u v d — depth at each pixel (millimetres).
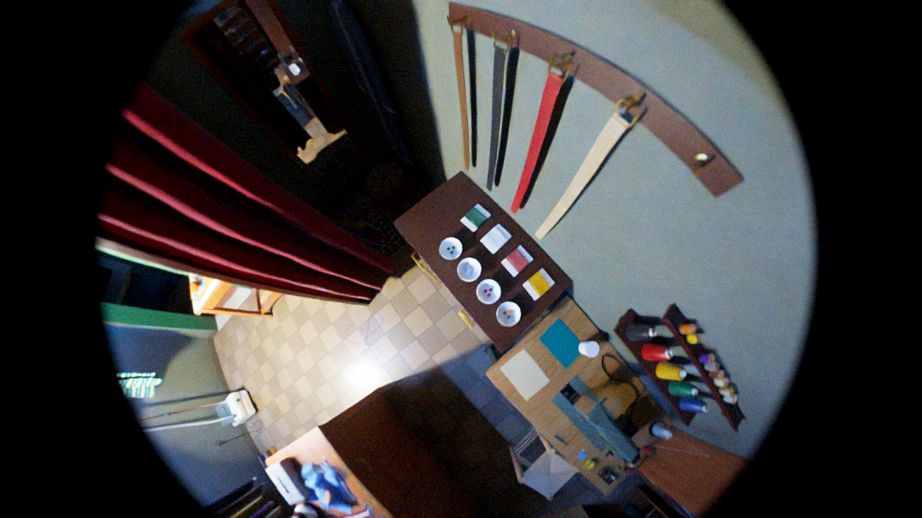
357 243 1097
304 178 1636
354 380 1640
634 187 382
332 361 1699
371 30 704
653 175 324
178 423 811
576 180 464
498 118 533
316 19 790
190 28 341
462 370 1624
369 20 649
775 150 108
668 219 346
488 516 1167
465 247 987
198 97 618
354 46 801
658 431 632
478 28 374
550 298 890
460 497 1091
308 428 1497
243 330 1828
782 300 156
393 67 839
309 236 929
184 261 413
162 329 1115
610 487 661
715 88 142
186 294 2043
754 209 171
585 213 577
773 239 154
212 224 401
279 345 1762
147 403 635
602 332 950
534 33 298
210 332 1737
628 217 446
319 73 1085
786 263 139
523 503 1189
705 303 342
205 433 999
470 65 512
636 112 266
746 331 248
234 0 404
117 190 163
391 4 493
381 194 1840
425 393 1583
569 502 1136
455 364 1643
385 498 716
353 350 1723
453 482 1207
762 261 183
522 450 1251
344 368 1676
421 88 809
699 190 253
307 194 1779
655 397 794
